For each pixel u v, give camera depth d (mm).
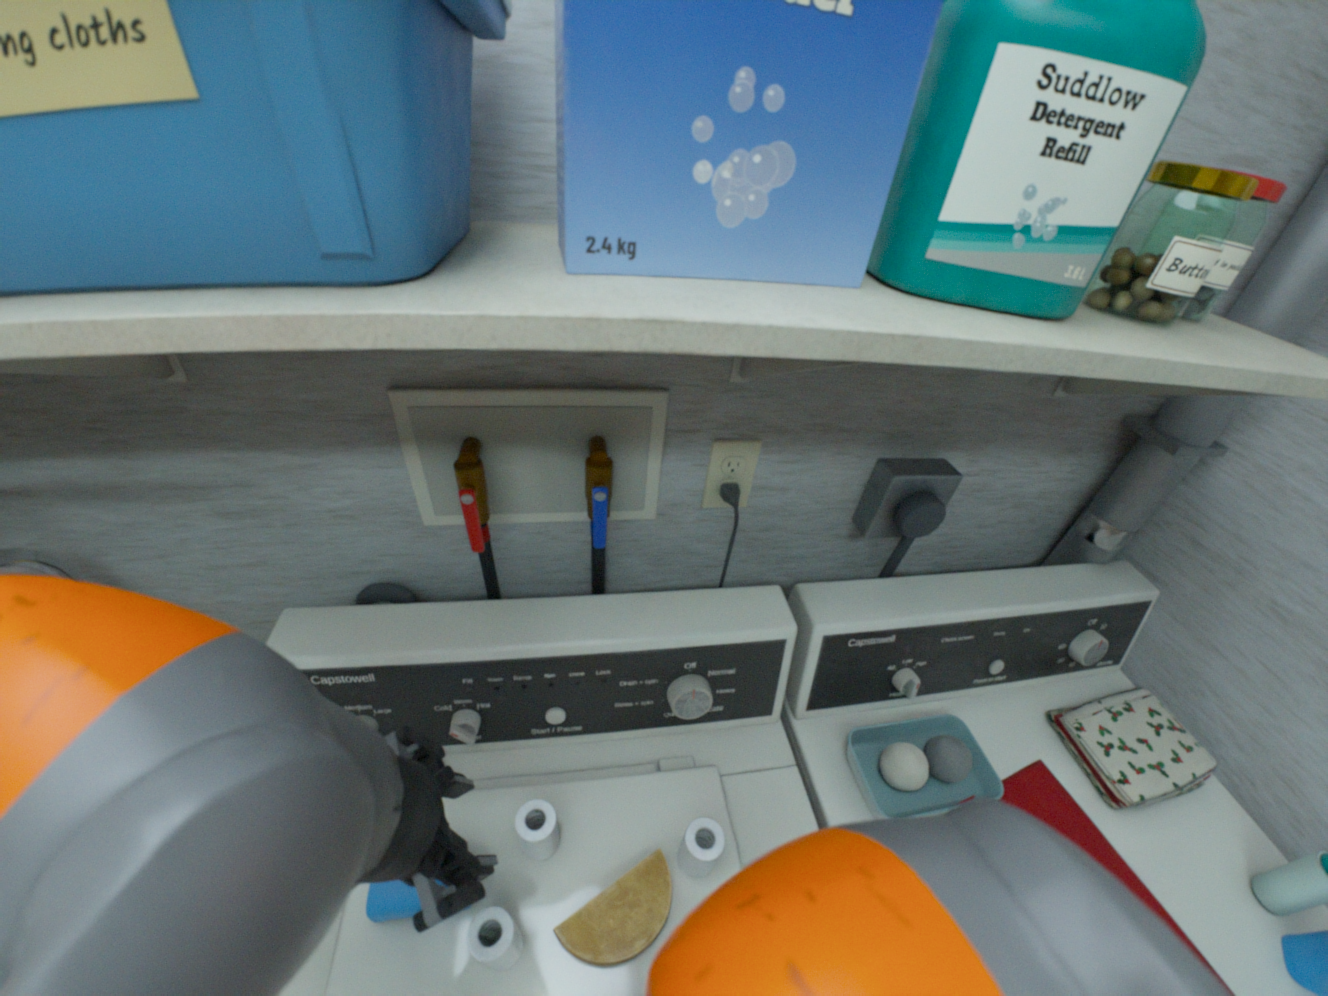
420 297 235
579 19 215
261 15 159
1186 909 534
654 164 263
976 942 119
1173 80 236
